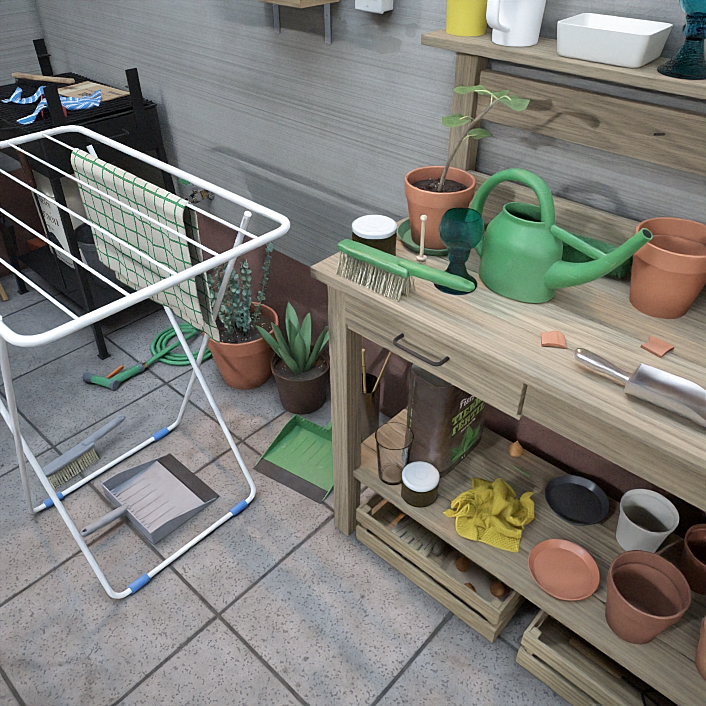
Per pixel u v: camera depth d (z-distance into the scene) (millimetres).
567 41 1008
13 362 2255
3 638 1453
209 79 1878
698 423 852
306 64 1587
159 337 2360
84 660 1414
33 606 1516
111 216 1423
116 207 1390
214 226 2232
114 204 1389
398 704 1341
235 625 1479
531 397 1012
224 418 2031
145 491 1789
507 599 1396
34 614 1500
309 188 1794
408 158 1501
